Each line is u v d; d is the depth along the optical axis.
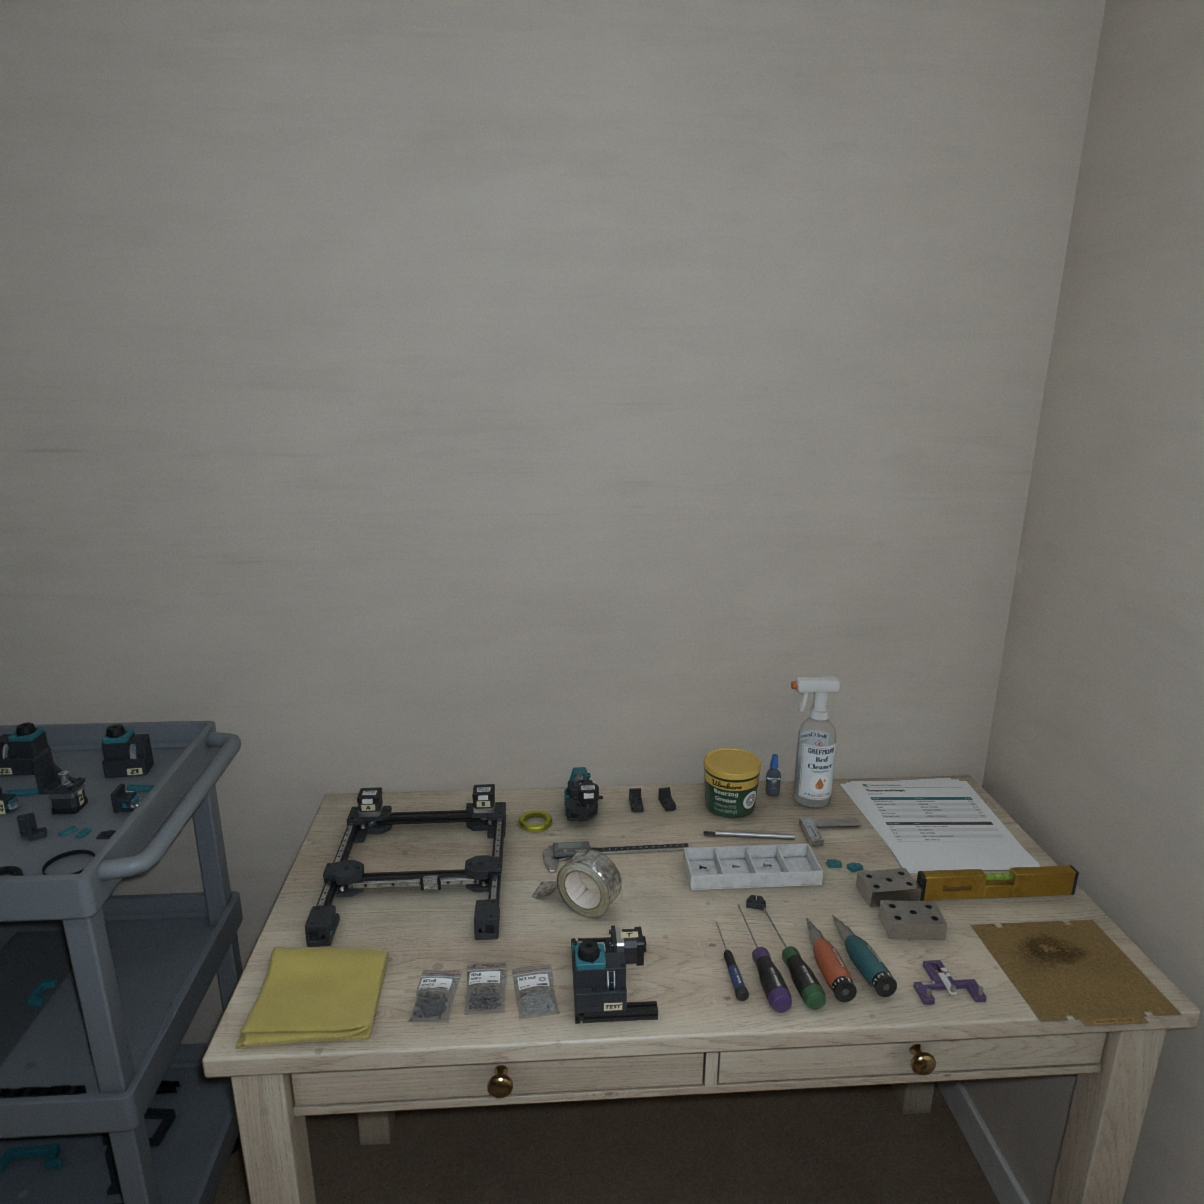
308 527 1.418
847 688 1.576
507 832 1.432
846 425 1.429
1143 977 1.116
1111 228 1.261
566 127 1.266
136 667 1.470
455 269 1.315
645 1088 1.092
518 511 1.434
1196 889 1.115
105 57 1.200
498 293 1.329
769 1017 1.047
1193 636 1.114
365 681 1.507
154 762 1.405
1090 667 1.324
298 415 1.363
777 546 1.484
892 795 1.551
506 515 1.435
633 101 1.262
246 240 1.282
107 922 1.544
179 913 1.562
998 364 1.416
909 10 1.251
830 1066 1.101
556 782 1.593
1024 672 1.507
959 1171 1.657
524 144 1.269
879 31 1.257
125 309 1.299
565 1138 1.720
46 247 1.267
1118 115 1.242
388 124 1.249
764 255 1.339
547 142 1.271
